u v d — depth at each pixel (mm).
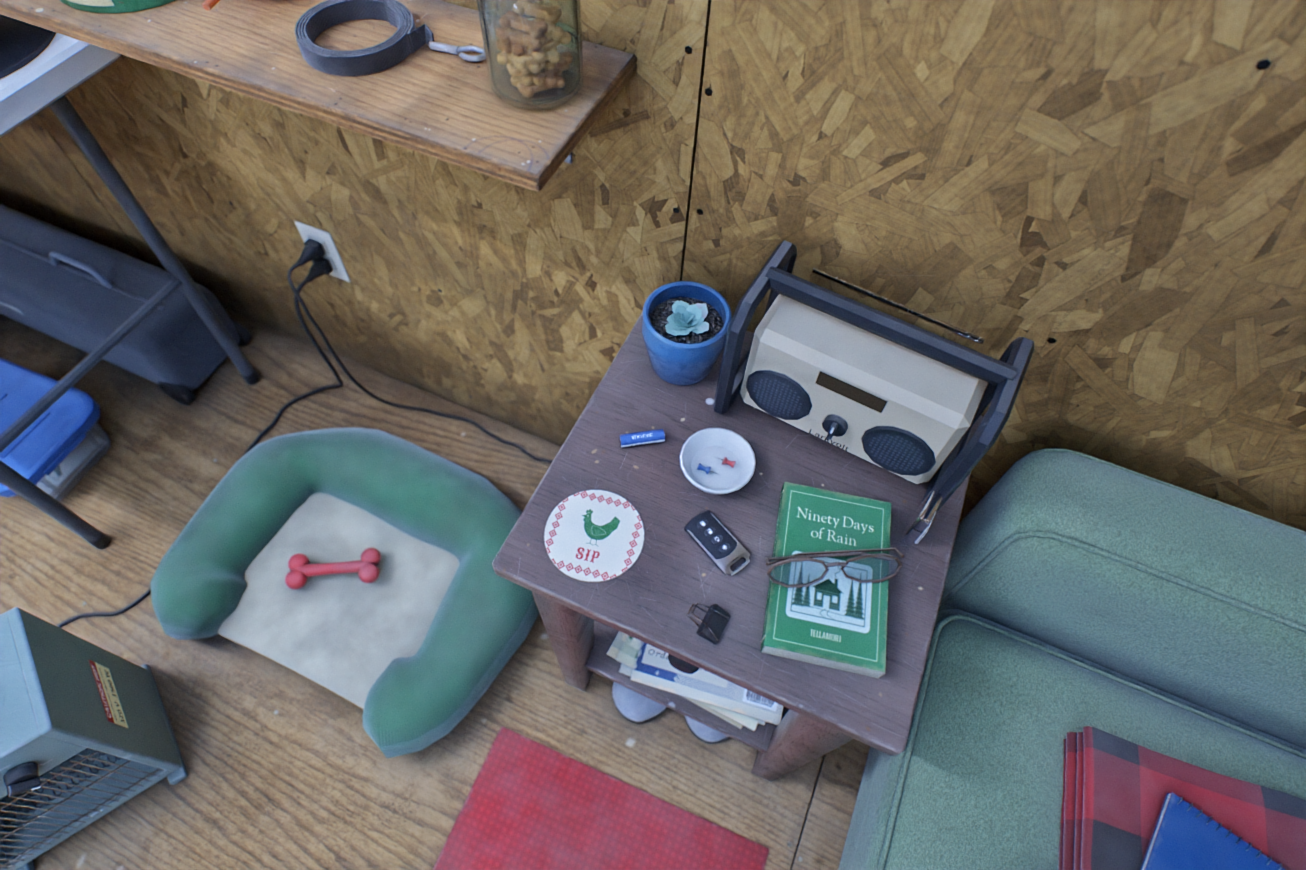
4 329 1605
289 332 1595
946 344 688
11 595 1288
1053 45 568
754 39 663
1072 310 741
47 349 1578
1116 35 546
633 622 720
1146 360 750
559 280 1055
